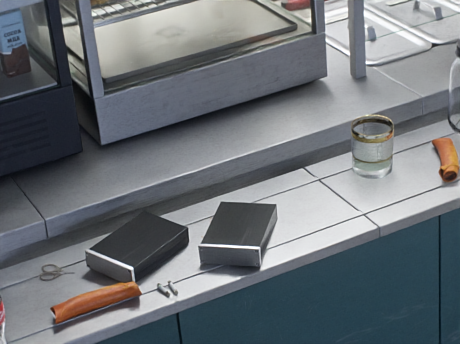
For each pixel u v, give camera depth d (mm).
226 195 2160
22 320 1871
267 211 2029
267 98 2374
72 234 2080
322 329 2460
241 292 2318
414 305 2560
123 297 1880
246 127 2270
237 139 2230
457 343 2674
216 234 1976
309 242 1997
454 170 2121
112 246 1971
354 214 2058
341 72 2452
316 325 2447
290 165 2246
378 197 2107
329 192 2137
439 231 2513
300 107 2326
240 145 2207
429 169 2179
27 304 1909
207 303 2289
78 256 2022
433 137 2280
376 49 2535
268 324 2384
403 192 2115
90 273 1973
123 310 1871
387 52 2516
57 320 1835
